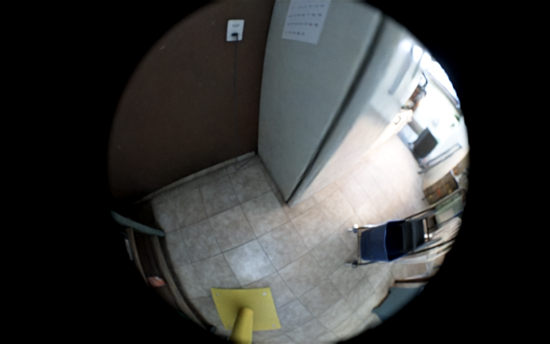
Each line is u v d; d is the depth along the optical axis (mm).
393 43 90
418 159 2219
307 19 192
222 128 770
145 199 654
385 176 1455
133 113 253
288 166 677
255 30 348
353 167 1397
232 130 836
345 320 416
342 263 784
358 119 270
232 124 794
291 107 465
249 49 434
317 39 222
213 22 211
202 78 432
